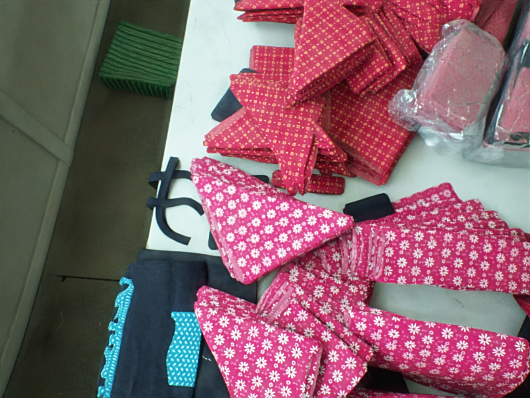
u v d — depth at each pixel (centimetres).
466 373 84.3
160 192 104.8
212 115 111.8
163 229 102.5
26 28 166.2
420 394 87.5
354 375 80.9
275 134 96.9
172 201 104.6
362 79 103.2
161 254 100.1
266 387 82.0
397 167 108.9
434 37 111.5
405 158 109.7
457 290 99.8
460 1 109.1
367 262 91.8
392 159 103.0
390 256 86.8
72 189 199.5
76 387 174.1
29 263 179.5
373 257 90.0
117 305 97.6
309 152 95.2
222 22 121.5
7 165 160.2
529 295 94.5
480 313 98.3
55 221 194.3
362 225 91.4
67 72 196.0
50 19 180.8
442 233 88.9
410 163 109.3
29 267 179.3
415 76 110.7
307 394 81.2
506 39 121.2
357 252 92.0
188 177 106.7
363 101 108.2
